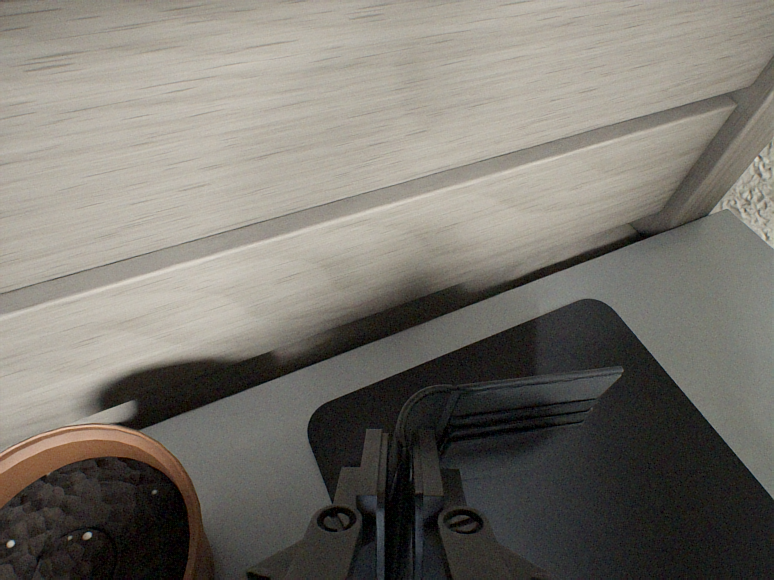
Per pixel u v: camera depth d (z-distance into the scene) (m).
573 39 0.201
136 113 0.147
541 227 0.314
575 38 0.201
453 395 0.164
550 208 0.300
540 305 0.325
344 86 0.171
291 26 0.148
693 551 0.241
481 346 0.299
